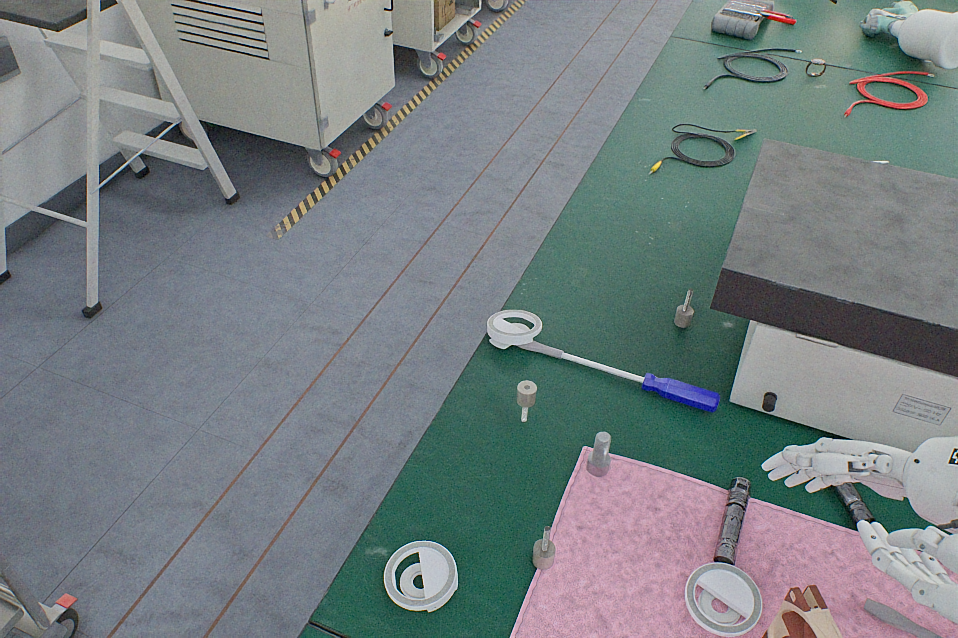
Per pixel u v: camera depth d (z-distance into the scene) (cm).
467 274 262.4
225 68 280.9
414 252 270.5
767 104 183.8
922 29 195.5
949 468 71.1
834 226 107.3
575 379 117.9
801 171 117.5
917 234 106.3
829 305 97.3
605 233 145.2
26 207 240.3
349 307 249.1
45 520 190.3
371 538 97.4
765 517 100.3
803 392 107.3
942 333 93.6
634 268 137.8
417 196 295.7
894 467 76.2
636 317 128.4
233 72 280.5
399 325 243.4
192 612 174.0
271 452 206.6
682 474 105.0
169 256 266.2
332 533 189.3
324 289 255.2
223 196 293.1
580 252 140.8
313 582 179.8
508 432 110.2
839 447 81.5
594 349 122.7
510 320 127.3
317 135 283.3
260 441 209.2
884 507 102.3
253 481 199.8
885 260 101.9
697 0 230.7
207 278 258.1
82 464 202.6
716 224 148.0
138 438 209.1
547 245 142.2
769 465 89.0
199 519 191.4
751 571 94.7
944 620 90.6
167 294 251.9
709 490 103.2
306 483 199.7
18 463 202.4
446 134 330.0
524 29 411.5
